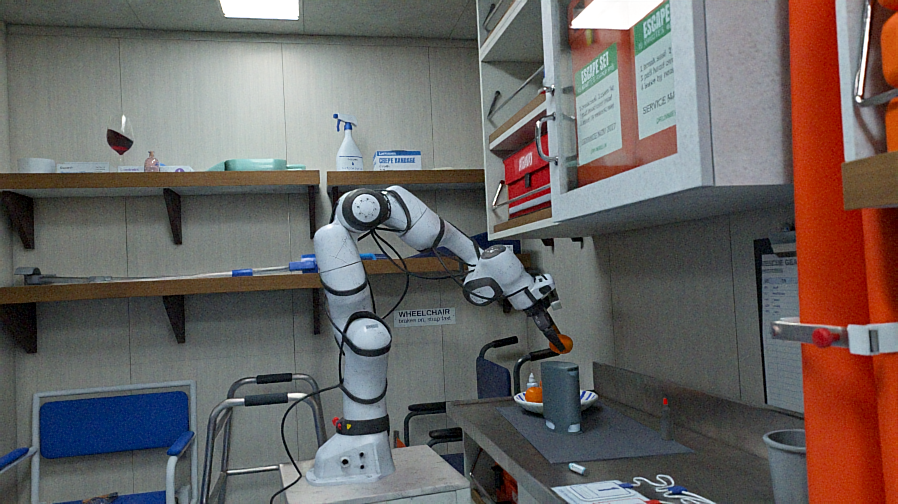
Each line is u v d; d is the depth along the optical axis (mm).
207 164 2627
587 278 2217
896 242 792
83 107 2546
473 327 2815
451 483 1569
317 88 2726
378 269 2475
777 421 1306
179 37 2621
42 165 2379
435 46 2828
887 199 710
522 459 1418
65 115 2533
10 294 2178
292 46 2713
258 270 2416
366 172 2531
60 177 2291
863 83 747
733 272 1457
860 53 753
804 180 891
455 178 2600
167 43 2617
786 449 997
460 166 2833
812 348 888
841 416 869
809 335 843
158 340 2564
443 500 1562
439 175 2588
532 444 1524
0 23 2457
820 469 885
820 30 882
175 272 2586
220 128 2643
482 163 2854
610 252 2041
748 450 1397
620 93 1248
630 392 1899
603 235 2084
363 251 2735
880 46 767
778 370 1307
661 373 1774
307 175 2457
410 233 1728
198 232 2609
